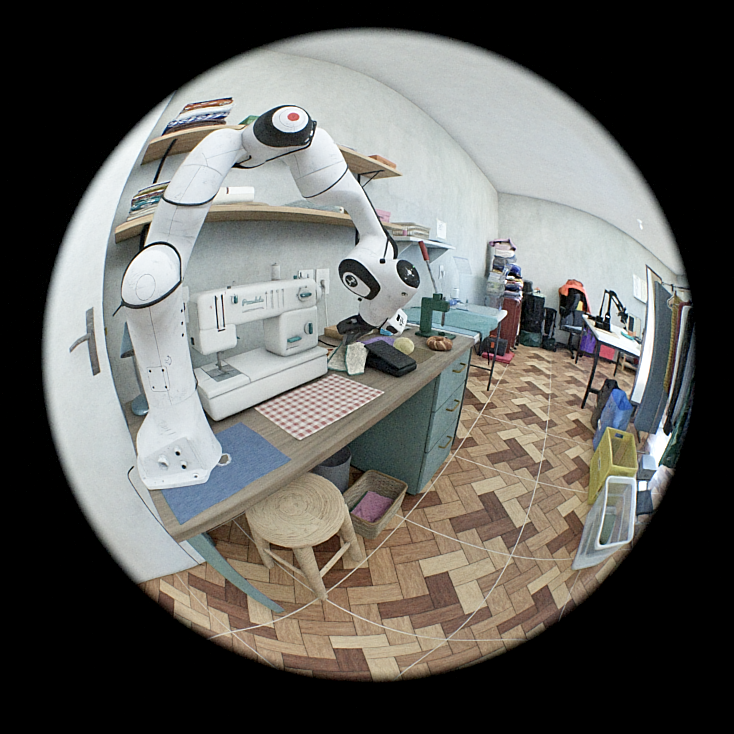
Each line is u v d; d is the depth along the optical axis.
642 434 1.193
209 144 0.241
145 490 0.487
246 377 0.592
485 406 2.106
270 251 0.957
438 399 1.024
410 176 1.576
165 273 0.243
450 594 0.655
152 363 0.304
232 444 0.485
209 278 0.783
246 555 0.802
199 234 0.696
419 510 1.158
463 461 1.495
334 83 0.768
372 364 0.883
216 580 0.579
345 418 0.612
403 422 1.135
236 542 0.859
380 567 0.841
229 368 0.634
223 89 0.316
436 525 1.058
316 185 0.436
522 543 0.838
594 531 0.563
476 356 3.236
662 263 1.286
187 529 0.259
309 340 0.773
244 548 0.839
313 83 0.679
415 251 1.841
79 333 0.259
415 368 0.875
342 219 0.995
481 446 1.620
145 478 0.313
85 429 0.268
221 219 0.703
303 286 0.710
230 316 0.555
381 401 0.689
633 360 2.804
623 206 1.239
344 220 1.025
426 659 0.204
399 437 1.170
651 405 0.888
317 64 0.546
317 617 0.540
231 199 0.633
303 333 0.748
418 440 1.112
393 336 1.233
